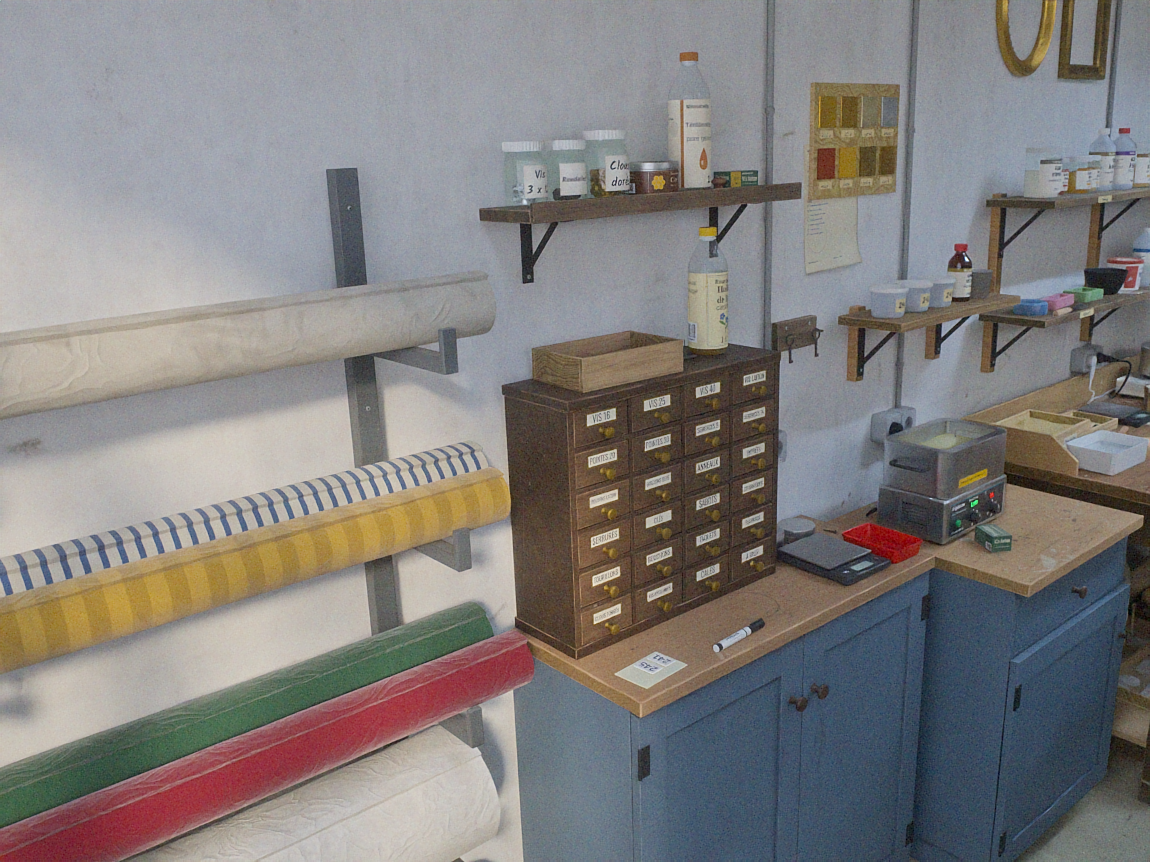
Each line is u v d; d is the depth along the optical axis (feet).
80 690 4.915
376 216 5.472
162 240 4.779
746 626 6.441
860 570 7.028
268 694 5.053
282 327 4.398
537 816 6.725
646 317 6.903
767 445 6.887
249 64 4.885
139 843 4.302
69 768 4.489
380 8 5.262
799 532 7.645
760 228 7.482
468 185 5.807
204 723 4.851
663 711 5.798
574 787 6.308
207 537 4.690
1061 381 10.984
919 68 8.393
